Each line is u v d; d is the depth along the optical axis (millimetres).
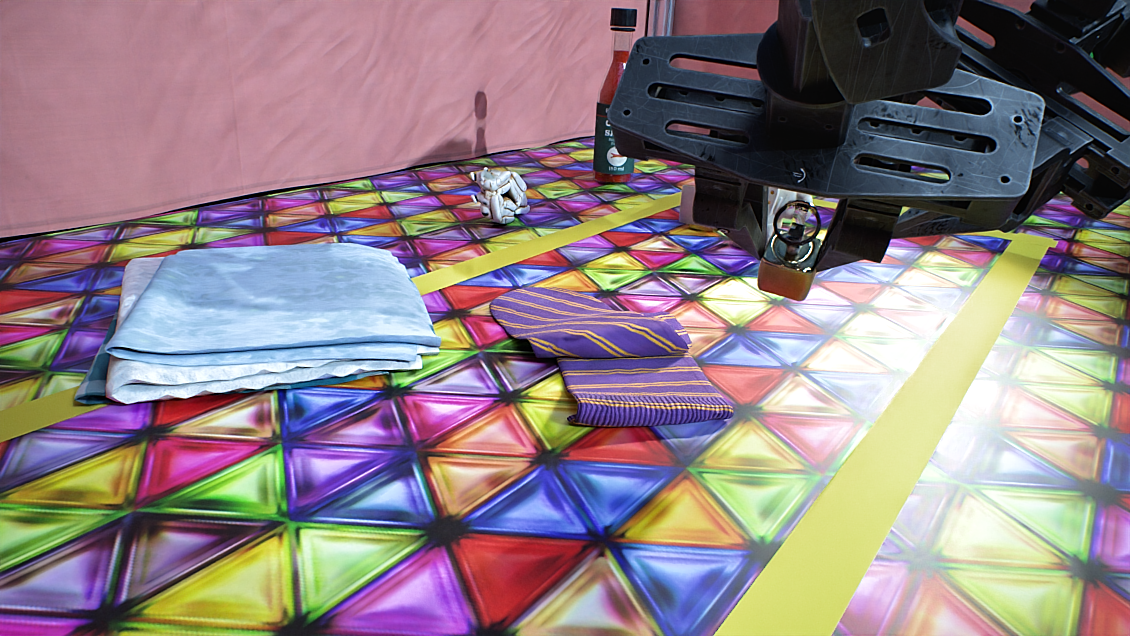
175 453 336
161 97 669
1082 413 409
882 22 226
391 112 879
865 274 616
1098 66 353
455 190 825
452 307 510
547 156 1034
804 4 224
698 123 297
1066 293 594
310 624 248
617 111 306
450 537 292
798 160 283
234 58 720
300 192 786
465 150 986
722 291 563
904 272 626
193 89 693
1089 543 306
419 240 648
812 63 239
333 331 417
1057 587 281
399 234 662
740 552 291
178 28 668
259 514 299
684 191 706
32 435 344
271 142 775
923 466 353
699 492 326
